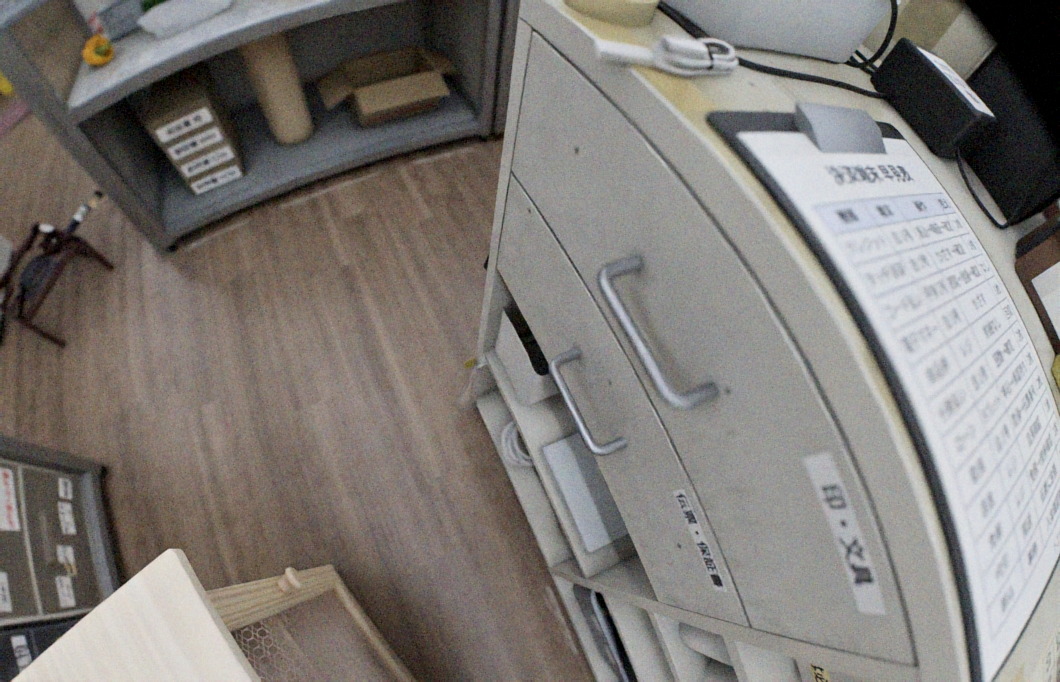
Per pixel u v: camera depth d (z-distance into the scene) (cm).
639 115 18.1
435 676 92.0
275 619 57.4
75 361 111.2
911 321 12.8
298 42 113.2
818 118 15.0
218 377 109.8
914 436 11.6
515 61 25.3
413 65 124.2
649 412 30.2
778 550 20.8
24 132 150.8
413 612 95.7
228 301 116.0
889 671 13.8
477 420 107.5
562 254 33.2
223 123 103.5
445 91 113.4
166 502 100.9
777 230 14.1
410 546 99.6
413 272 118.4
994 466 11.2
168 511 100.3
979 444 11.5
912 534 11.9
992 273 14.4
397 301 115.9
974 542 10.4
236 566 97.4
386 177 128.3
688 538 30.7
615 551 67.4
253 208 125.3
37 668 30.3
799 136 15.5
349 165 122.1
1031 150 11.8
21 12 35.4
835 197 14.4
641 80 16.6
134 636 32.0
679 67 16.2
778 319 16.1
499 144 133.3
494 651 93.6
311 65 124.2
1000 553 10.2
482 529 100.8
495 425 99.5
